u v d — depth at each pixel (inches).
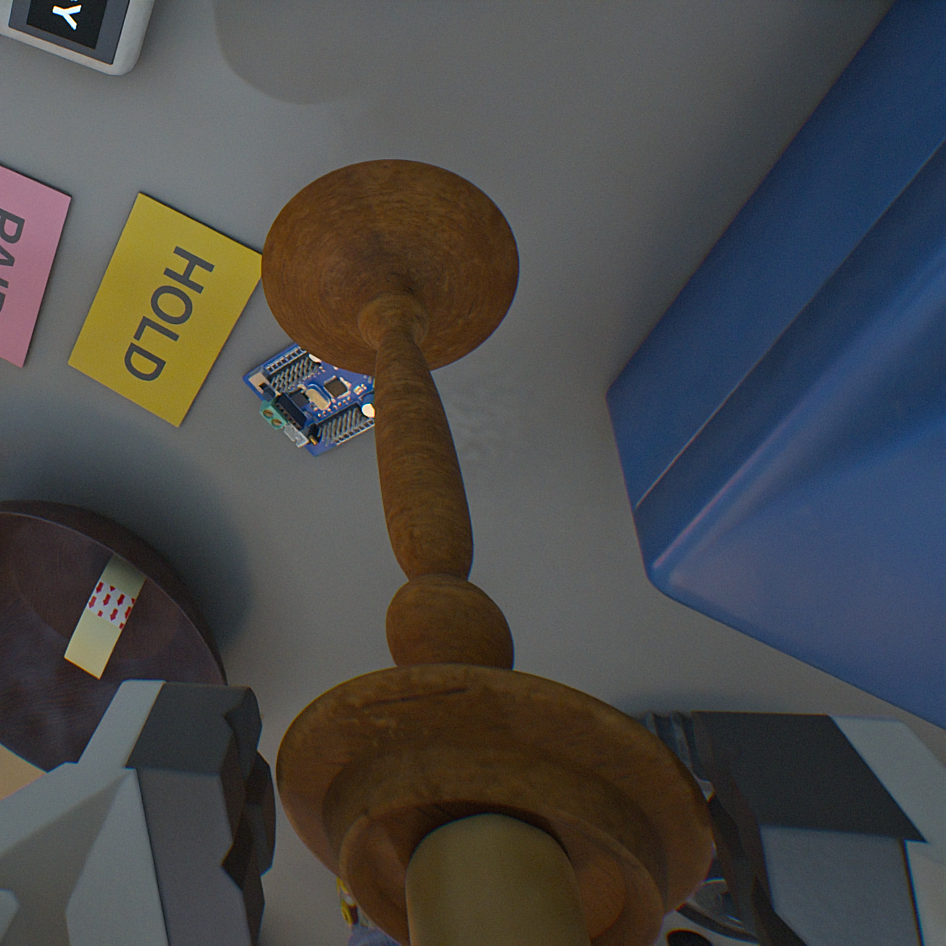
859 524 7.66
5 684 18.42
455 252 7.41
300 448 14.31
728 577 8.35
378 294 7.12
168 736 3.29
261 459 14.74
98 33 12.10
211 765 3.08
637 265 11.01
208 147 12.93
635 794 3.01
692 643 12.67
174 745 3.23
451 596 4.06
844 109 8.88
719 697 12.82
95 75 13.27
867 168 8.04
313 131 12.14
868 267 7.40
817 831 2.35
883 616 7.87
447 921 2.87
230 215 13.21
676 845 3.07
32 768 21.38
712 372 9.16
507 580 13.60
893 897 2.30
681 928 13.60
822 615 8.10
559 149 10.87
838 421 7.41
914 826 2.31
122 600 15.27
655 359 10.62
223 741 3.21
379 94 11.56
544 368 12.04
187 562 16.43
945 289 6.73
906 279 6.90
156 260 13.99
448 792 3.00
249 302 13.66
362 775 3.23
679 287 10.90
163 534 16.41
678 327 10.39
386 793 3.12
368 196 7.57
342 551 14.76
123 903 3.02
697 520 8.32
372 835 3.33
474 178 11.45
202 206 13.35
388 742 3.21
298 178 12.51
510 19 10.54
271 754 17.49
